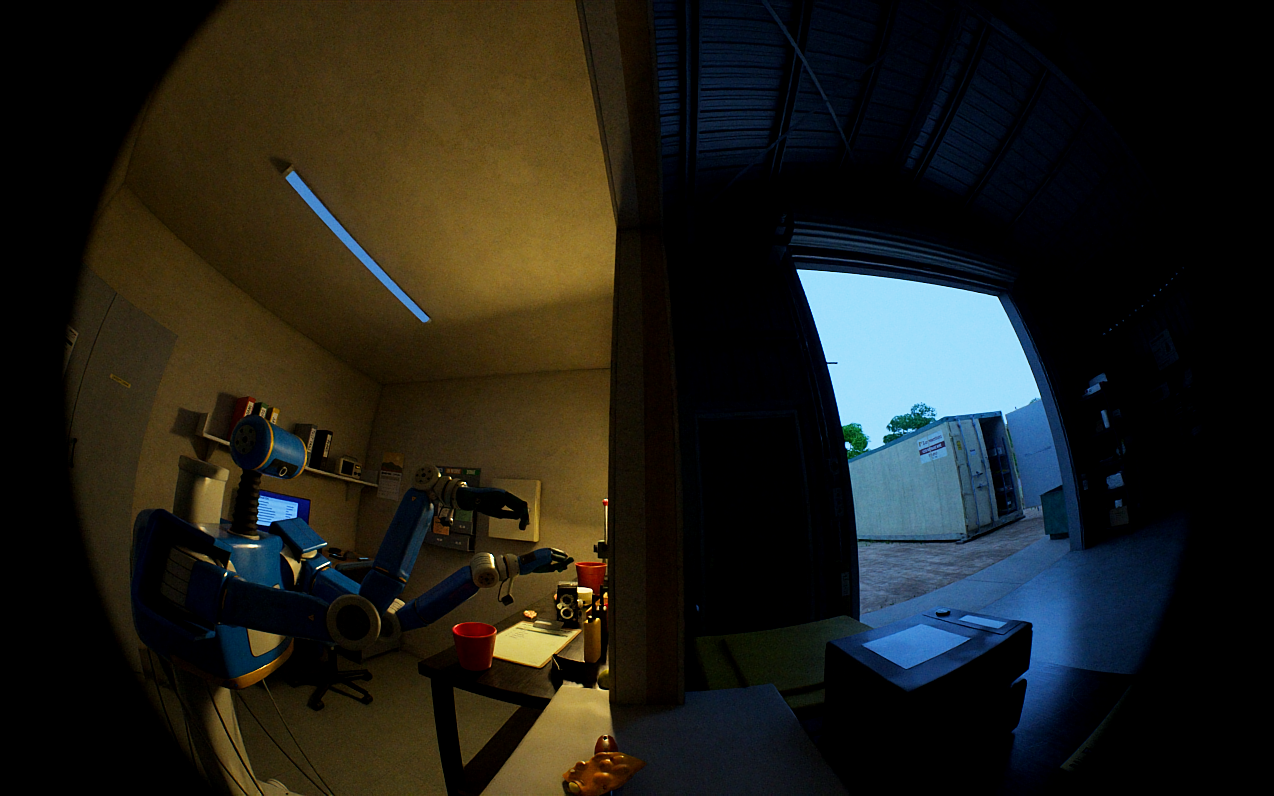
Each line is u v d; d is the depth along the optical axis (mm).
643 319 564
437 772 626
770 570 1867
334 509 1863
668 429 485
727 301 2724
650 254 626
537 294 1583
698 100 1692
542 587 1849
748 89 1678
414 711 1000
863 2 846
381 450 2331
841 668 269
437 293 1493
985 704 114
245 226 702
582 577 1363
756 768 177
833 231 2382
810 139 2126
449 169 854
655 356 534
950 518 4254
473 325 1807
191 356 717
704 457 2212
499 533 1923
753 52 1383
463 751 817
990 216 2172
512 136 784
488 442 2268
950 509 4293
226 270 857
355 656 1257
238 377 1085
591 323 1854
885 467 6722
